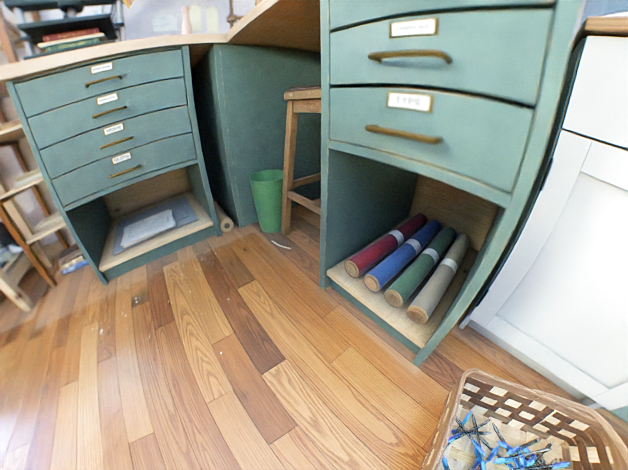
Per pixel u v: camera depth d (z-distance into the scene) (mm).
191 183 1226
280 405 406
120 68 430
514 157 187
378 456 293
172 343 523
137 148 602
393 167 679
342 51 319
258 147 935
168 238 840
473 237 728
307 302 679
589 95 141
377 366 483
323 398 421
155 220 923
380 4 219
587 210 201
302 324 608
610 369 170
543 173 266
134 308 612
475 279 286
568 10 70
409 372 456
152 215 1009
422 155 297
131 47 408
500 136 192
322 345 547
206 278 765
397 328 498
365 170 584
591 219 197
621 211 149
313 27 530
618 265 163
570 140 192
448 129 247
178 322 589
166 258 860
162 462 248
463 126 228
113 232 892
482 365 425
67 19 268
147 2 605
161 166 693
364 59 296
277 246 935
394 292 523
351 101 359
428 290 510
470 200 694
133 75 472
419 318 472
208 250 913
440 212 822
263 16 422
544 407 222
